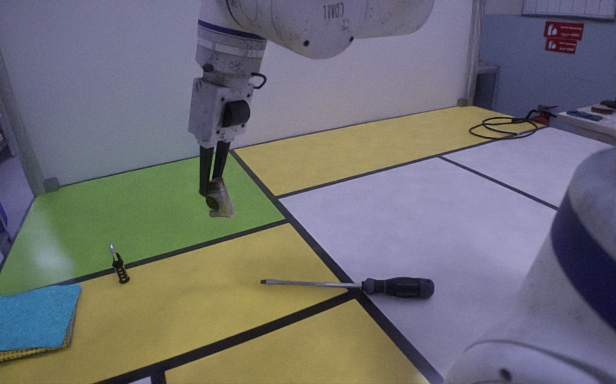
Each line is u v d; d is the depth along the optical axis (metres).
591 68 1.815
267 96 1.272
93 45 0.967
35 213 0.913
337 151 1.211
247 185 1.004
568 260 0.156
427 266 0.646
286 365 0.473
